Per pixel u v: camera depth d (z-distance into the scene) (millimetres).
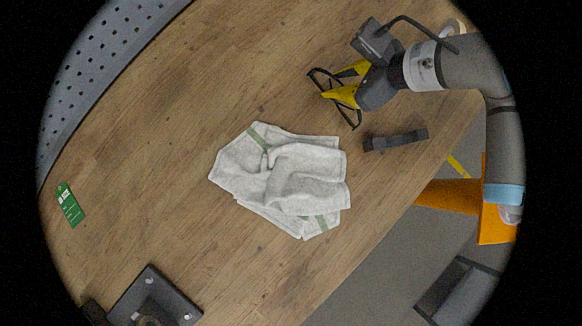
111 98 477
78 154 472
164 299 444
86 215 467
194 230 466
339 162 459
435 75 219
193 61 480
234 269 463
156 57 481
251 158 458
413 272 1346
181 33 483
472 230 1355
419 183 469
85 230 466
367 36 250
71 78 360
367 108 308
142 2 372
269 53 480
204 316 459
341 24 483
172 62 480
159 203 468
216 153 472
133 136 474
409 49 242
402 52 261
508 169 197
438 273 1345
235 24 483
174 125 474
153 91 477
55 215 467
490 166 220
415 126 474
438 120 474
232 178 457
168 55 481
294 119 475
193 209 468
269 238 465
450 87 220
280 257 464
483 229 432
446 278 1343
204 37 482
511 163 194
